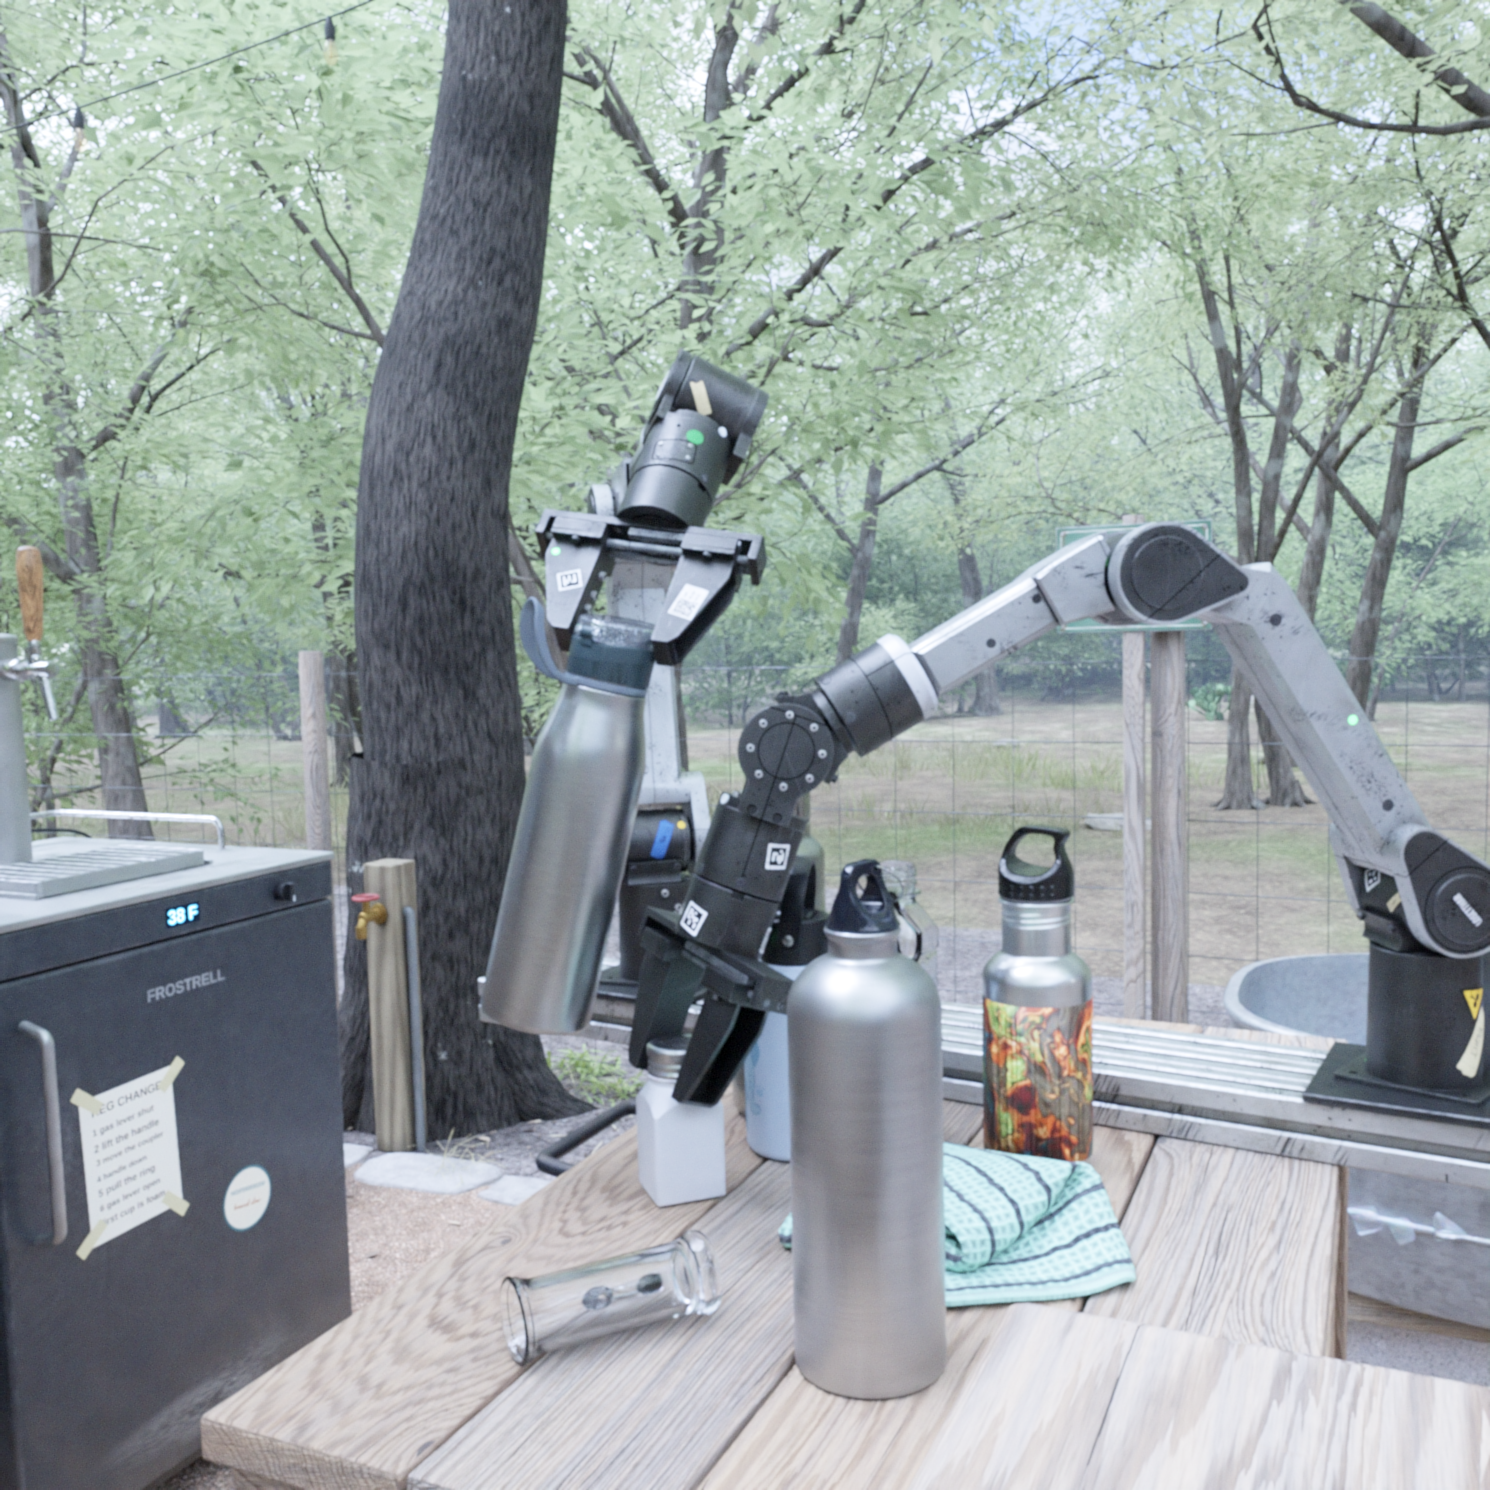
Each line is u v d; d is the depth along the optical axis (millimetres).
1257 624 845
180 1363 1953
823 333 13851
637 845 1186
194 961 1968
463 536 3500
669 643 829
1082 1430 299
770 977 790
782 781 821
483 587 3546
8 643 2059
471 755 3507
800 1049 626
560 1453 589
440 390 3530
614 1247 789
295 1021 2153
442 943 3479
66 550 7112
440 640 3469
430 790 3470
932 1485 281
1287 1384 315
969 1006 1129
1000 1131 869
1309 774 893
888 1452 584
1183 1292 718
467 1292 738
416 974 3348
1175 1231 791
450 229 3709
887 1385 622
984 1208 747
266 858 2173
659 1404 625
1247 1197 836
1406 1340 1697
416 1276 758
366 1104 3527
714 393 937
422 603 3450
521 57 3792
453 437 3503
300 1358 674
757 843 829
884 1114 612
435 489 3476
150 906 1896
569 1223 823
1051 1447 293
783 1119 904
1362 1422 299
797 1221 639
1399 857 845
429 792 3472
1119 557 817
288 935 2137
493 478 3589
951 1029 1065
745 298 14456
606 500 1168
